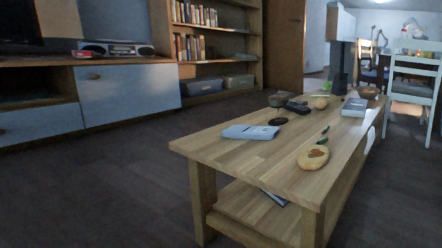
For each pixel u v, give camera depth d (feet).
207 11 4.929
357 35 20.743
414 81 13.895
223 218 1.651
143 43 3.786
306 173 1.300
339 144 1.734
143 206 2.028
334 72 8.632
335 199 1.939
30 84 3.072
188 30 5.072
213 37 5.720
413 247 1.928
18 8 2.687
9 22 2.643
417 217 2.290
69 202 1.978
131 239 1.708
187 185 2.365
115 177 2.359
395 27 19.291
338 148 1.664
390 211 2.331
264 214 1.685
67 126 2.891
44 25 3.139
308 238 1.246
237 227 1.588
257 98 5.991
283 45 6.889
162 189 2.265
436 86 3.821
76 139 2.995
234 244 1.765
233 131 1.624
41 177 2.237
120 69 3.331
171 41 4.203
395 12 19.065
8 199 1.936
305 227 1.239
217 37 5.834
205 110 4.641
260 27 6.540
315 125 2.075
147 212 1.969
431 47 3.563
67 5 3.315
